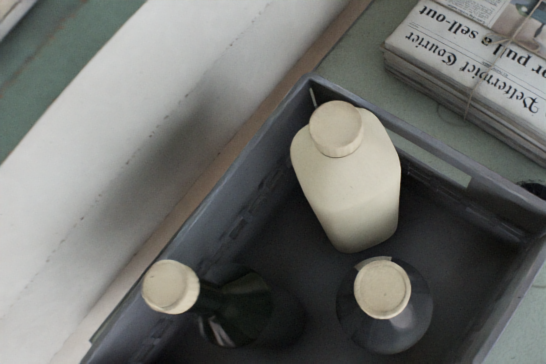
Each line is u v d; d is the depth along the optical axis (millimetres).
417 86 618
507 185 386
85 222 553
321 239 570
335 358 514
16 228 461
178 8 476
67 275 574
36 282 538
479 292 502
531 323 487
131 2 376
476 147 578
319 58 781
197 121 615
